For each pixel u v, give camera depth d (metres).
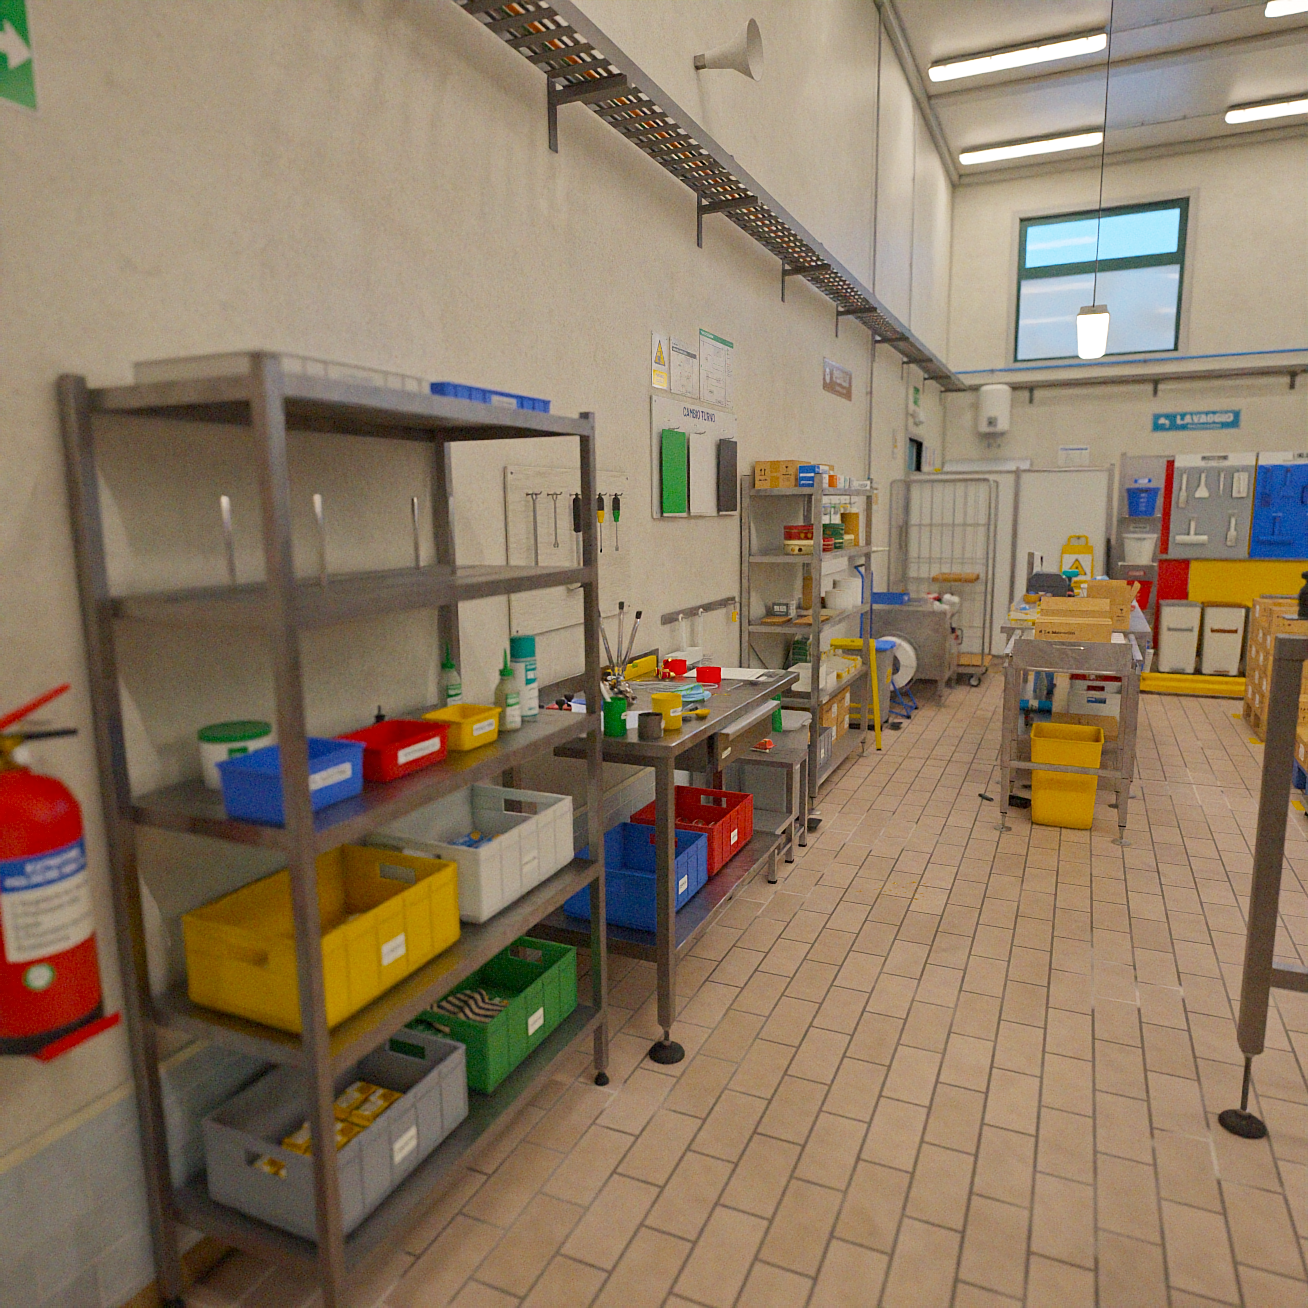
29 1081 1.544
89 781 1.610
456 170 2.425
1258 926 2.182
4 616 1.467
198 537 1.780
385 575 1.978
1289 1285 1.819
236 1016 1.664
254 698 1.924
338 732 2.150
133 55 1.608
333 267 2.055
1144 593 8.278
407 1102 1.811
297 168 1.948
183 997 1.731
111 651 1.588
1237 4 6.757
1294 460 7.885
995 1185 2.095
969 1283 1.833
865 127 6.468
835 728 5.355
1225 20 6.981
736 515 4.521
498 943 1.966
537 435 2.259
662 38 3.486
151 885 1.731
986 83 7.980
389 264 2.216
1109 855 4.036
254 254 1.861
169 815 1.602
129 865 1.641
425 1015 2.117
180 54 1.689
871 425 6.990
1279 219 9.166
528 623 2.840
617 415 3.326
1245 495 8.032
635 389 3.445
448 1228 1.990
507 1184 2.118
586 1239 1.956
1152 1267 1.866
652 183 3.478
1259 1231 1.954
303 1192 1.653
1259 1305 1.775
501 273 2.633
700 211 3.873
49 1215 1.582
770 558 4.533
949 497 8.290
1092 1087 2.441
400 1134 1.797
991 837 4.271
